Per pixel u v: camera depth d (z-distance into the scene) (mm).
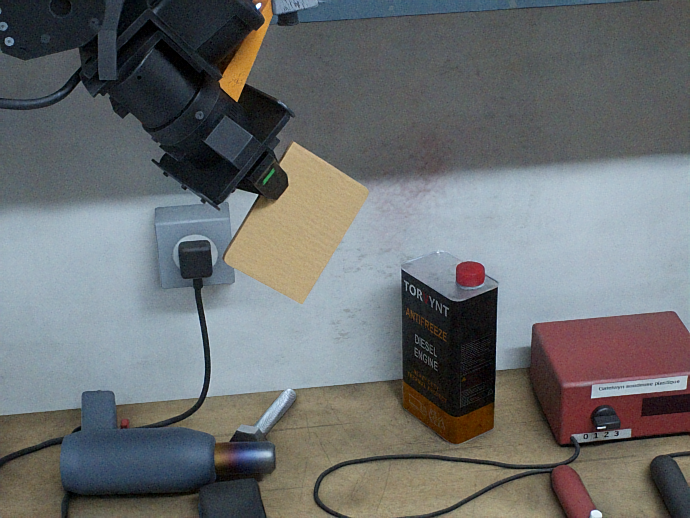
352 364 1611
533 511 1389
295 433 1529
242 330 1570
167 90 908
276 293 1552
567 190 1536
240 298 1550
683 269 1606
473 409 1490
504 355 1632
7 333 1534
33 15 860
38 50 871
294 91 1438
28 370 1560
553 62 1459
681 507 1343
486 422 1512
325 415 1560
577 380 1448
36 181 1450
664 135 1518
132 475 1396
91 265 1506
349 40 1419
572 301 1608
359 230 1527
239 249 1007
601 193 1543
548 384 1501
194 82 921
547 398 1511
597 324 1553
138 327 1551
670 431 1489
